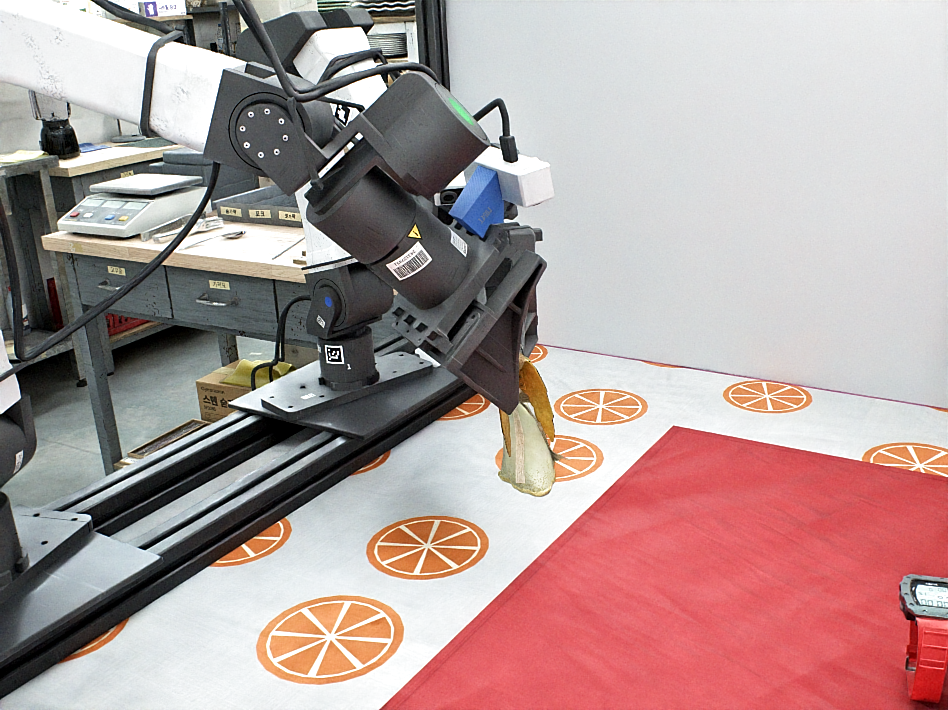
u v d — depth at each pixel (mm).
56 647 754
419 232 659
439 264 672
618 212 1272
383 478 1031
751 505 940
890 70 1049
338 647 765
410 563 874
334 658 752
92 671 748
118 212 2487
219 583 857
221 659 756
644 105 1208
